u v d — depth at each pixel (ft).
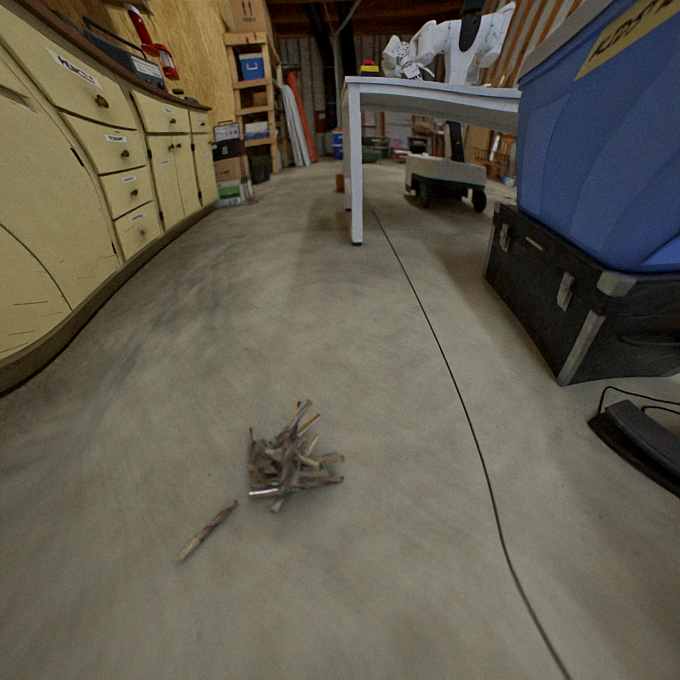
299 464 1.295
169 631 0.802
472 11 3.632
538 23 11.731
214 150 6.069
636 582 0.878
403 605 0.841
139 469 1.380
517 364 2.002
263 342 2.340
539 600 0.823
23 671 0.807
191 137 4.700
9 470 1.314
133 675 0.756
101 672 0.771
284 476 1.191
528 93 1.677
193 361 2.176
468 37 3.700
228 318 2.646
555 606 0.816
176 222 4.697
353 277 3.207
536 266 2.062
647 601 0.851
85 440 1.486
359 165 3.263
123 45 4.708
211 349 2.289
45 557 0.993
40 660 0.812
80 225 2.333
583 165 1.331
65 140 2.196
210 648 0.768
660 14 1.123
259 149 15.800
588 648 0.768
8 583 0.955
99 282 2.781
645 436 1.168
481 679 0.713
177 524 1.140
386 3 18.197
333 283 3.107
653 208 1.052
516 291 2.465
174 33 6.233
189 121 4.445
